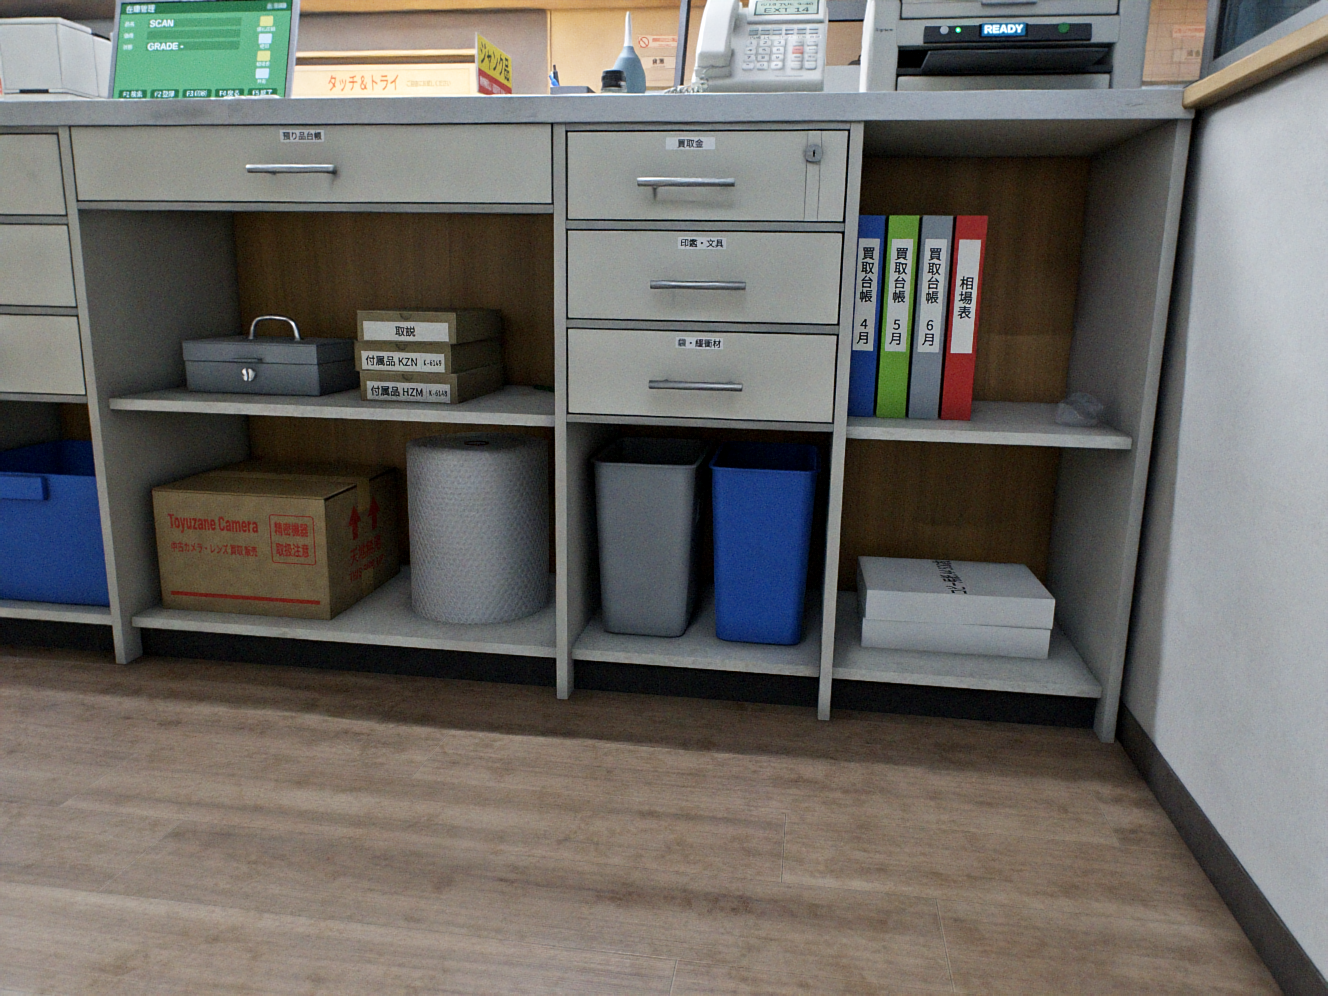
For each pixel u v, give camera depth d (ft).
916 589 5.387
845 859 3.886
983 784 4.490
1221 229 4.012
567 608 5.216
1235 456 3.773
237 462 6.537
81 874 3.704
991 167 5.766
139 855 3.831
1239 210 3.849
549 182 4.753
